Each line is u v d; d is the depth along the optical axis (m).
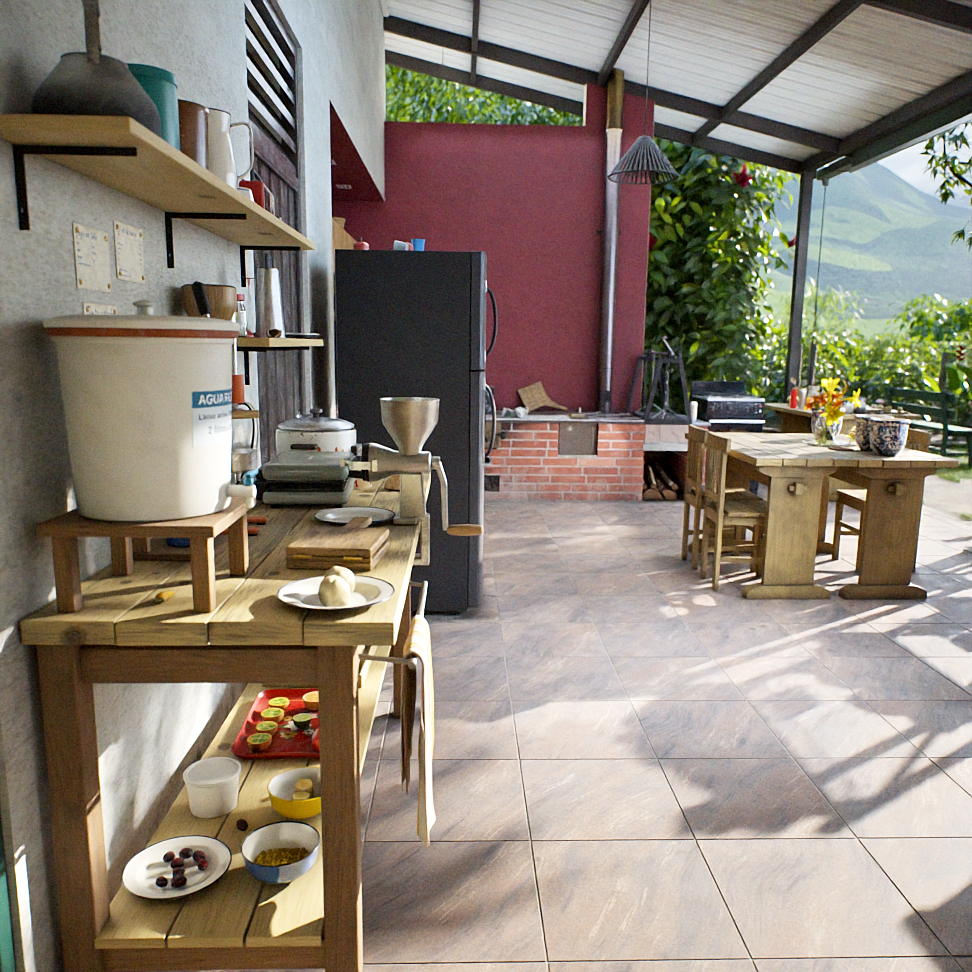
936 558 5.394
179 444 1.345
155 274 1.916
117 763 1.723
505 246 7.653
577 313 7.784
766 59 6.326
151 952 1.473
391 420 1.995
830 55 5.998
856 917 1.975
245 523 1.587
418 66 8.253
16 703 1.327
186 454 1.356
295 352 3.743
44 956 1.424
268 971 1.780
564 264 7.700
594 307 7.779
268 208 2.478
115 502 1.336
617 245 7.544
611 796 2.490
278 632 1.341
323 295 4.248
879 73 6.098
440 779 2.573
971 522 6.541
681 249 8.883
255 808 1.854
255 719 2.284
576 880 2.096
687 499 5.175
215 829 1.772
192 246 2.178
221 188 1.673
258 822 1.800
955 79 5.921
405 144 7.465
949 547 5.701
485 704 3.113
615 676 3.395
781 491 4.373
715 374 8.855
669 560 5.249
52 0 1.427
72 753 1.382
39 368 1.392
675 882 2.094
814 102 6.940
